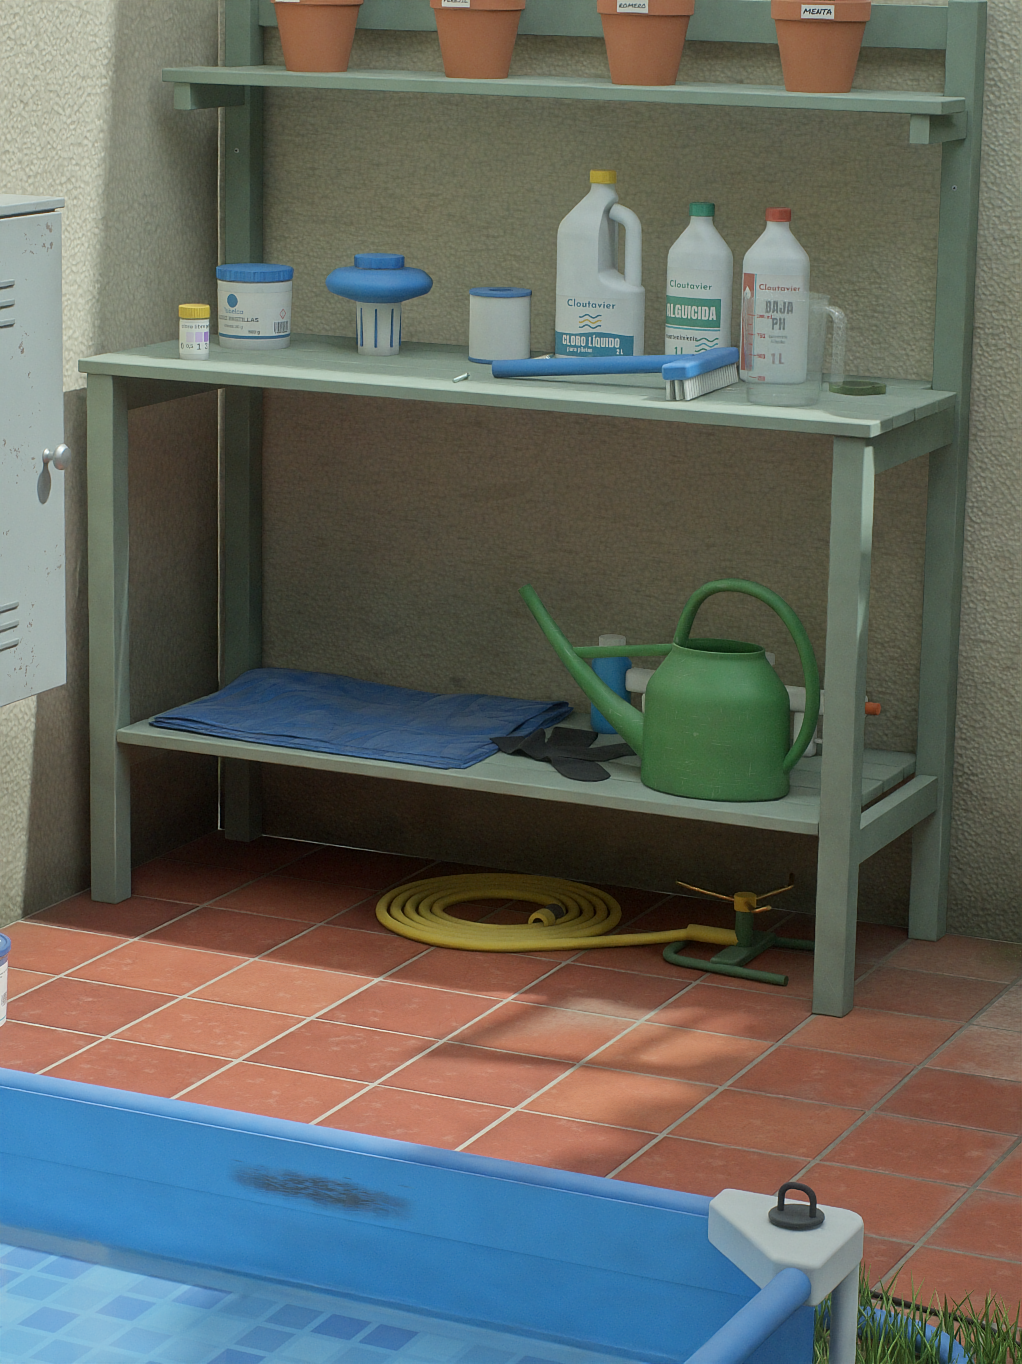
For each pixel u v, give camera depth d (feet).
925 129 15.524
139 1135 11.518
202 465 18.081
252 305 17.076
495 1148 13.939
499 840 17.949
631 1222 10.786
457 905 17.308
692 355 15.871
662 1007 15.777
